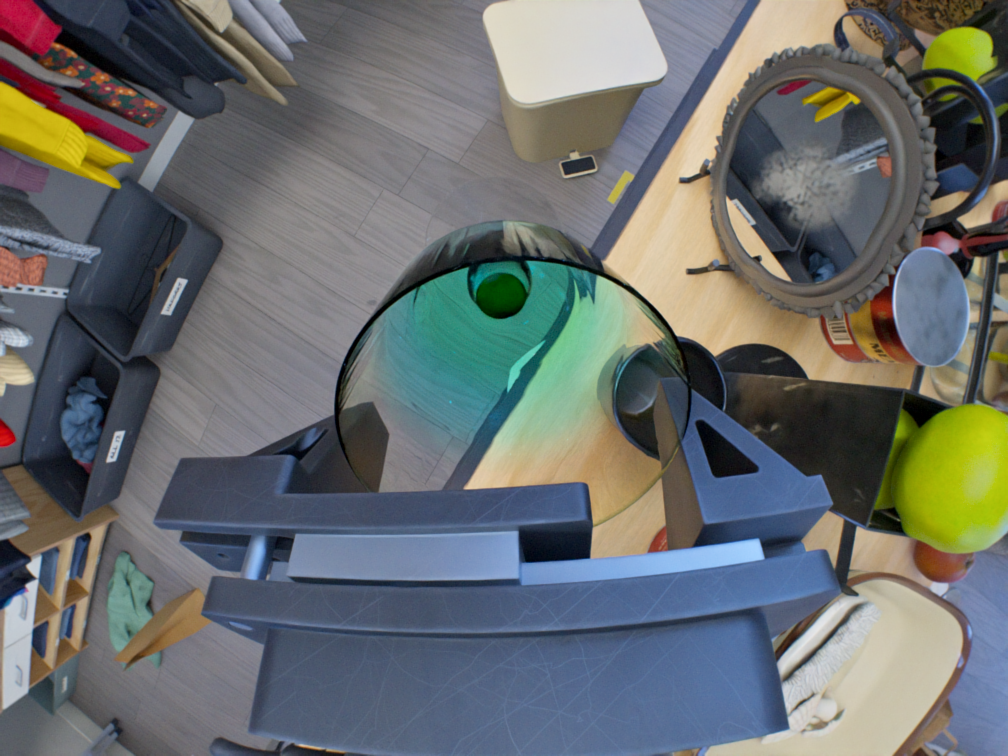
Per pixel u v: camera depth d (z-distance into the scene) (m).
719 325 0.375
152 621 1.309
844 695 0.376
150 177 1.315
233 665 1.477
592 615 0.059
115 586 1.393
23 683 1.060
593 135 1.211
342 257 1.368
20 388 1.152
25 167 0.459
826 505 0.088
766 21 0.353
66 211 1.043
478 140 1.337
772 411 0.278
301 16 1.312
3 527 0.664
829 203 0.231
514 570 0.068
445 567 0.070
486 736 0.052
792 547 0.101
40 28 0.337
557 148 1.256
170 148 1.323
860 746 0.332
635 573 0.070
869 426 0.184
